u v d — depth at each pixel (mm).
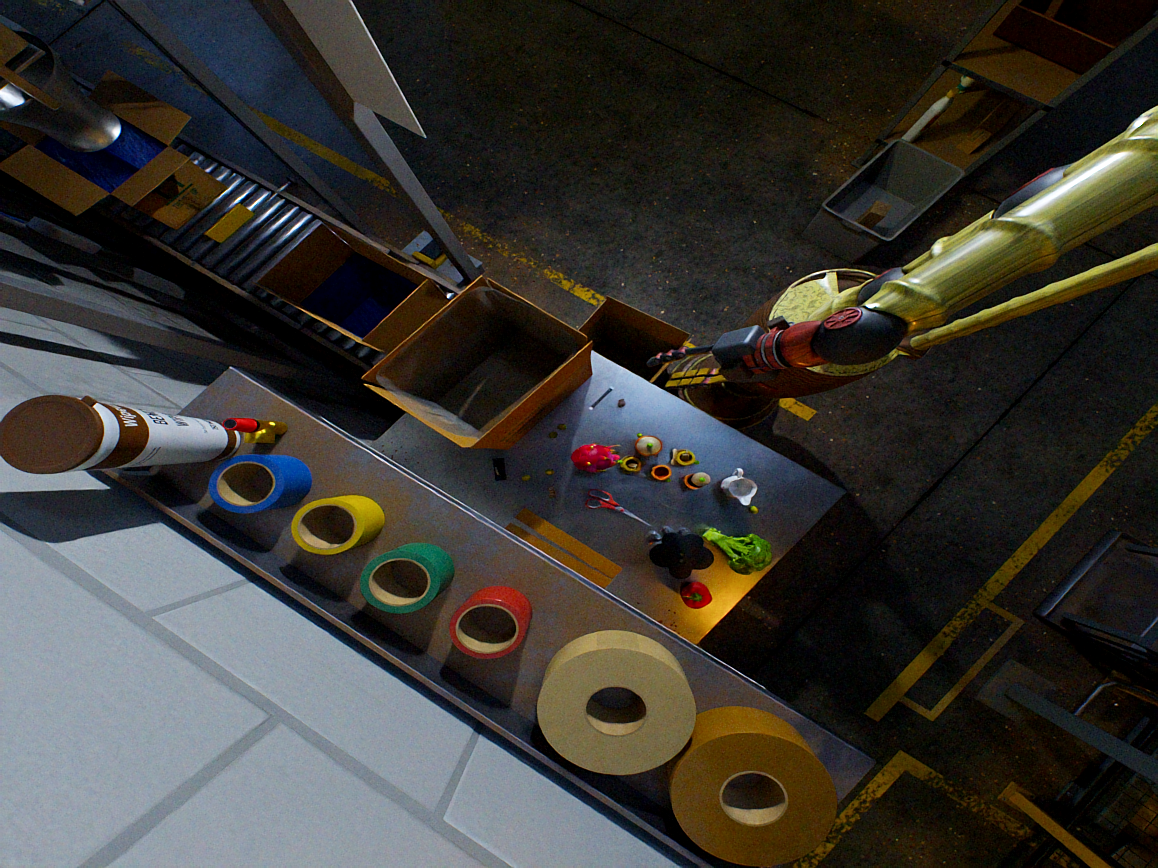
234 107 1207
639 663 461
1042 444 1793
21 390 609
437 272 1846
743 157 1993
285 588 491
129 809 262
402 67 2113
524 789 434
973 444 1803
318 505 493
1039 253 311
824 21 2061
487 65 2098
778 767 444
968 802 1646
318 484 545
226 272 1360
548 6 2124
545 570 522
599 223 1980
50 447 386
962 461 1796
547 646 512
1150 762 1253
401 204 2026
